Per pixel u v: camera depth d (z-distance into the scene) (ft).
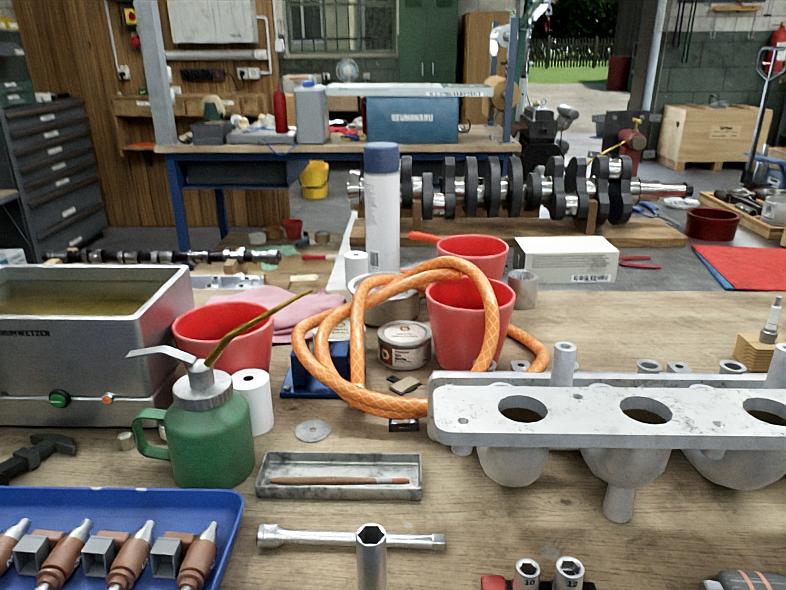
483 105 9.510
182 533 1.489
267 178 8.847
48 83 13.109
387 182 3.370
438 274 2.400
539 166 14.120
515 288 2.887
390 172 3.356
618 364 2.417
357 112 21.355
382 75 20.998
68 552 1.444
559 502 1.695
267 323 2.079
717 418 1.416
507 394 1.520
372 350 2.544
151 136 13.500
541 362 2.191
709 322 2.770
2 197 9.795
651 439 1.365
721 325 2.740
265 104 12.967
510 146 8.207
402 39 18.993
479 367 2.046
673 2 19.800
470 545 1.552
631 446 1.374
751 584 1.332
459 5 20.035
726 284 3.421
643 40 22.542
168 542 1.446
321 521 1.635
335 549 1.544
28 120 10.744
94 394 1.945
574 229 4.251
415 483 1.763
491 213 4.058
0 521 1.627
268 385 1.979
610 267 3.459
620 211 4.061
